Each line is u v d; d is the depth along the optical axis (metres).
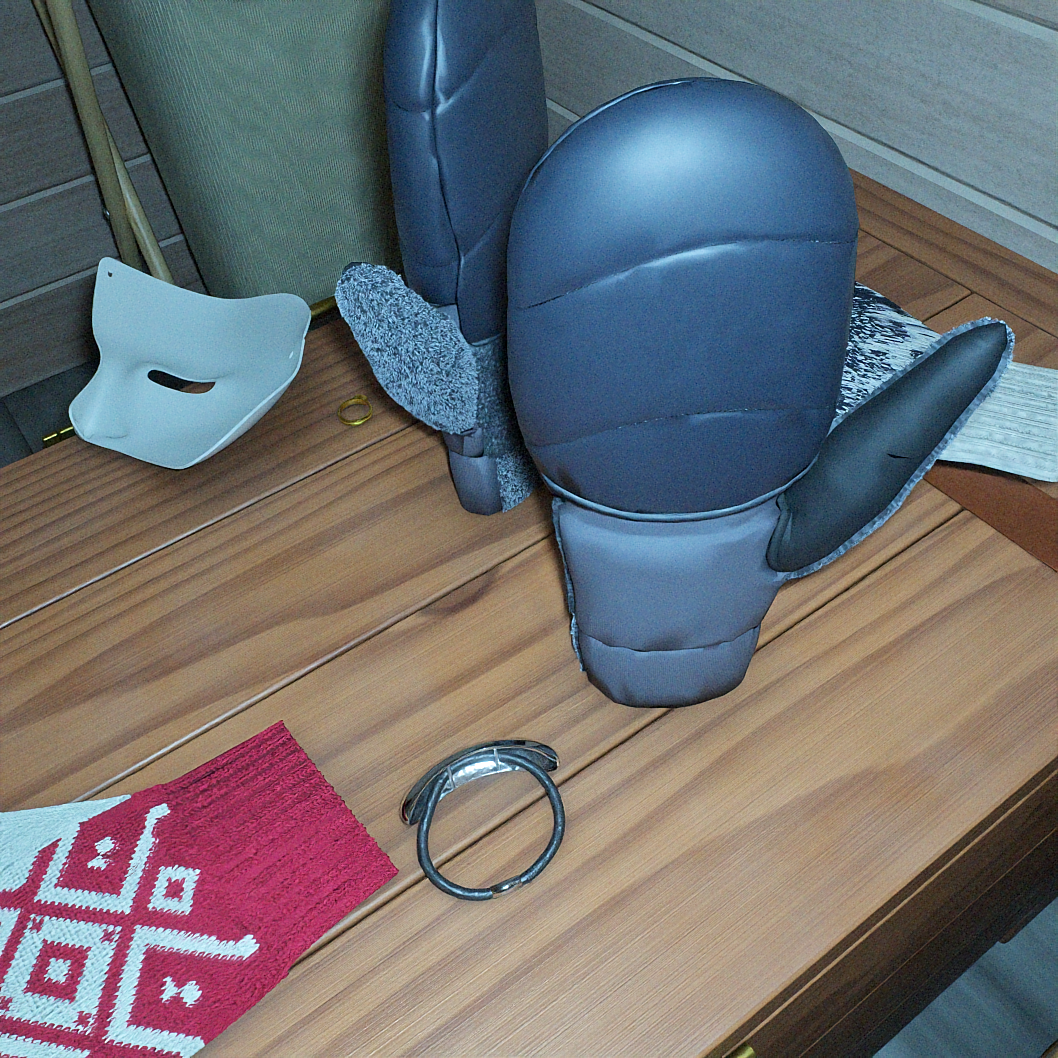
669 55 0.948
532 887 0.416
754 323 0.311
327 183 1.085
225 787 0.439
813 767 0.445
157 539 0.553
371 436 0.599
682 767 0.448
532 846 0.427
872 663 0.479
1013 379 0.586
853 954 0.432
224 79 0.961
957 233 0.706
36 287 1.370
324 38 0.979
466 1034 0.380
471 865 0.423
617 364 0.319
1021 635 0.485
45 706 0.485
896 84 0.764
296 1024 0.385
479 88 0.384
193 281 1.496
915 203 0.733
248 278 1.128
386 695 0.480
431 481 0.572
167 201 1.404
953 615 0.494
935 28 0.717
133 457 0.597
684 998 0.385
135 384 0.613
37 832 0.429
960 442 0.557
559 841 0.423
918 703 0.463
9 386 1.425
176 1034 0.377
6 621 0.521
